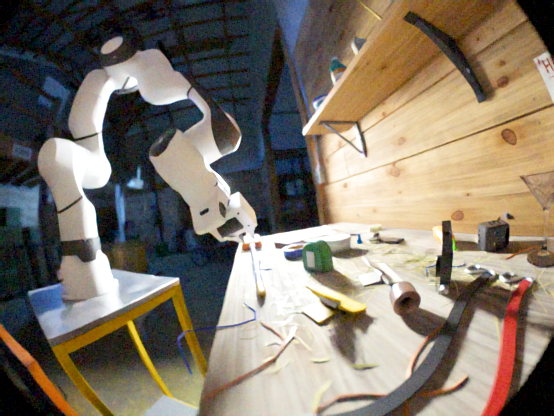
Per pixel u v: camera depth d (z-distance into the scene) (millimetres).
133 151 5992
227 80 5349
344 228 883
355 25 574
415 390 57
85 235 300
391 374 89
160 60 355
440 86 331
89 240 306
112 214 5696
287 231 4717
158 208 5997
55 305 178
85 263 282
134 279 424
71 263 255
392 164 643
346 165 1013
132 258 1318
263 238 1001
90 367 538
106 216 5315
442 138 385
